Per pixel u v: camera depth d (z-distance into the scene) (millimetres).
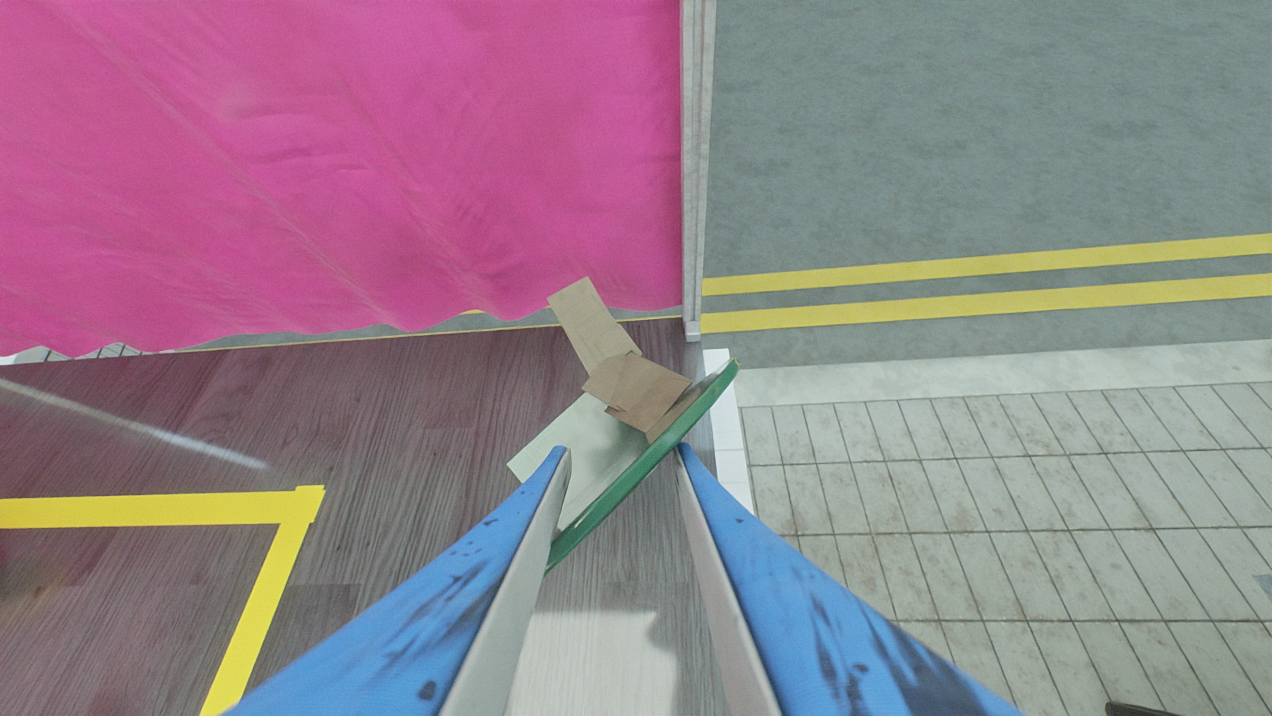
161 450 501
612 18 267
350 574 398
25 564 443
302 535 424
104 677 375
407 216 422
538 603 366
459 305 552
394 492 438
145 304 522
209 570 416
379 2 266
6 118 320
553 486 79
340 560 406
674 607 353
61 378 588
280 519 436
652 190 377
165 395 548
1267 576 979
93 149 344
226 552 424
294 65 300
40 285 476
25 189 382
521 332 534
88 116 326
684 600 354
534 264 487
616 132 332
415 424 479
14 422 554
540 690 333
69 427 538
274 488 457
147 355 592
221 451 491
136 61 280
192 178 374
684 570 367
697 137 302
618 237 428
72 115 324
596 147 345
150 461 495
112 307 516
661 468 418
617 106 314
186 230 416
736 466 413
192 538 437
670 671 330
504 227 433
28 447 528
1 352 618
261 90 310
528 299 528
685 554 373
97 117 327
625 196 383
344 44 278
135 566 428
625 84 301
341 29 271
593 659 340
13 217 409
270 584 402
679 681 326
